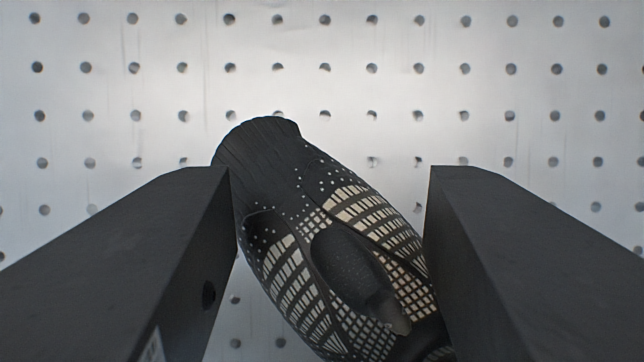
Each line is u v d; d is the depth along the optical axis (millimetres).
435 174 99
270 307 239
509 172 237
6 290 64
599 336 55
